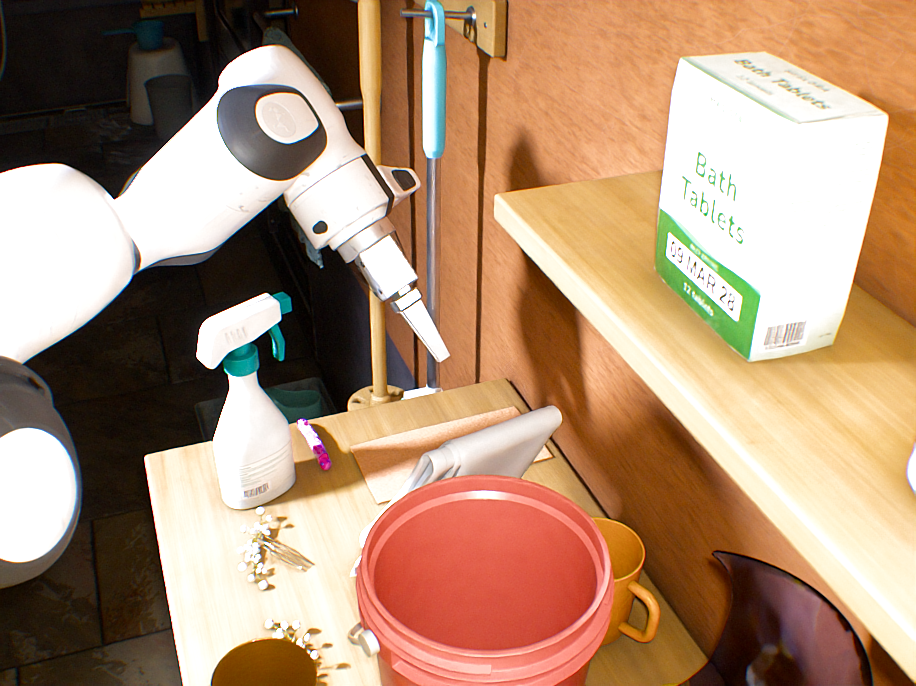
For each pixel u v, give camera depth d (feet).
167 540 3.096
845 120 1.421
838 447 1.444
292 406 7.610
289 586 2.943
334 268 6.942
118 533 6.626
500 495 2.397
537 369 3.612
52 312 1.840
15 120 13.507
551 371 3.488
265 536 3.083
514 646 2.648
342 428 3.603
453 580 2.527
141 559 6.423
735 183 1.561
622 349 1.741
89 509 6.812
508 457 2.550
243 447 3.090
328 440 3.543
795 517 1.332
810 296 1.584
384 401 5.176
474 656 1.926
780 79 1.571
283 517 3.199
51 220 1.847
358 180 2.788
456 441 2.403
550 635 2.534
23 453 1.550
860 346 1.680
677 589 2.875
